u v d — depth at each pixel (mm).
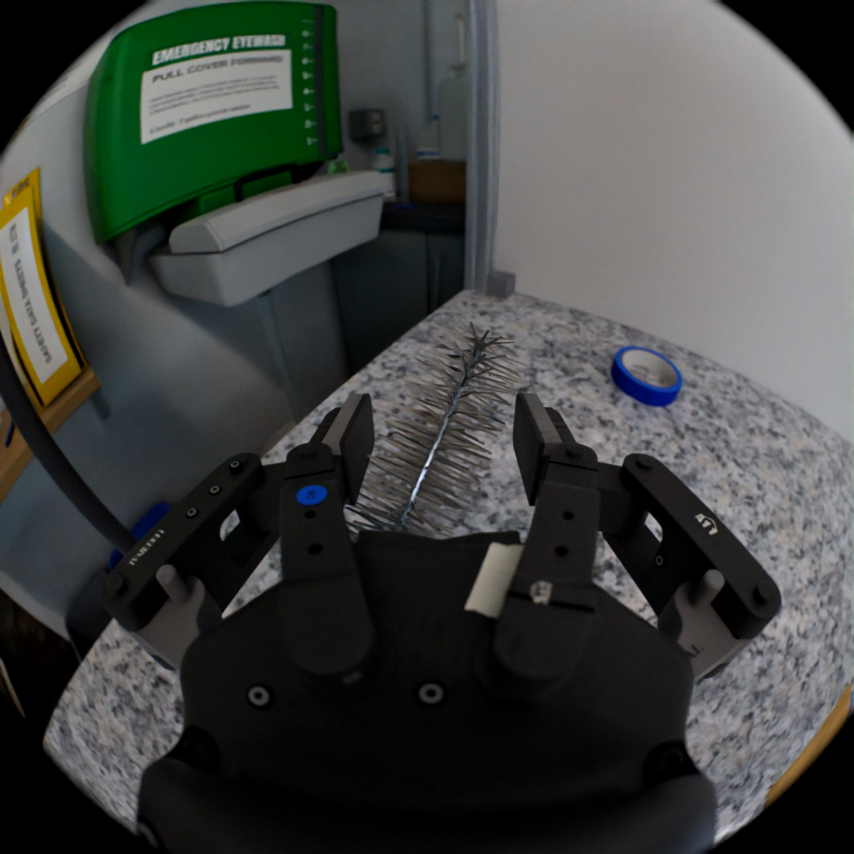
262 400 976
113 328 502
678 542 62
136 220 321
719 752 104
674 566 62
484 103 370
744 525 258
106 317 476
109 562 557
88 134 178
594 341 490
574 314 550
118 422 576
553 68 303
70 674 515
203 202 407
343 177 470
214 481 79
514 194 489
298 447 93
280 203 389
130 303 520
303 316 1002
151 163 288
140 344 578
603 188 409
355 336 1137
